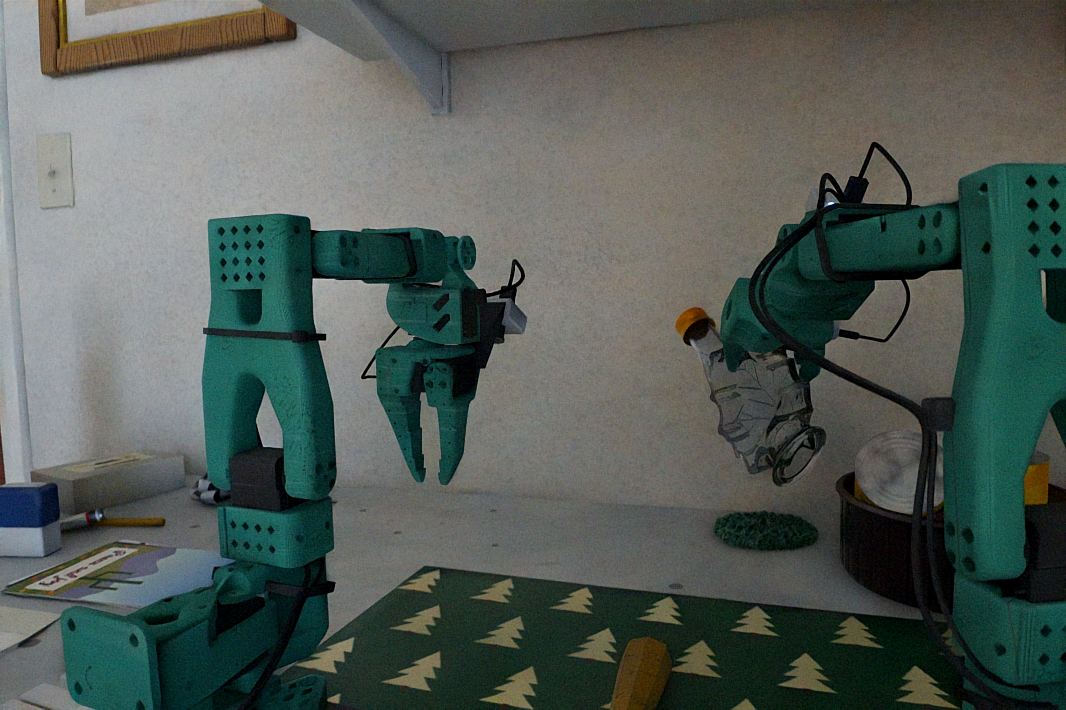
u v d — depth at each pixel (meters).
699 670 0.480
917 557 0.247
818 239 0.357
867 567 0.596
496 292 0.523
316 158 0.965
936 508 0.571
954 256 0.267
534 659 0.500
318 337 0.356
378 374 0.517
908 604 0.566
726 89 0.815
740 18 0.804
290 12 0.737
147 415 1.081
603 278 0.872
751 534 0.725
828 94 0.786
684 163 0.835
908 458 0.594
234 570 0.345
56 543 0.723
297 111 0.967
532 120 0.879
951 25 0.746
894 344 0.789
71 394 1.120
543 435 0.910
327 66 0.949
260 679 0.297
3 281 1.119
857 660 0.486
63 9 1.039
